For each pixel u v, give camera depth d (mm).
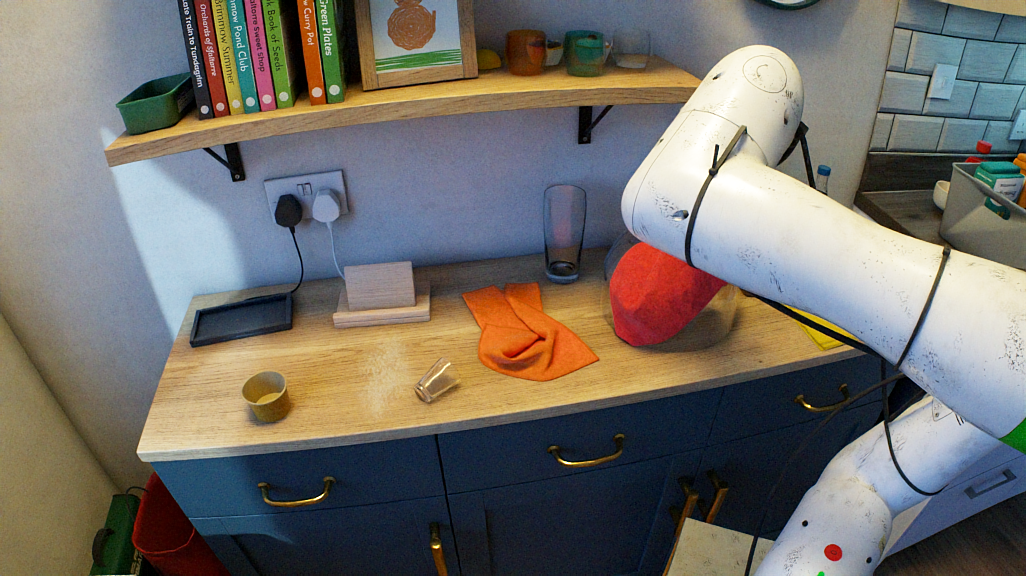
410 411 833
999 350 300
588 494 1023
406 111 751
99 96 806
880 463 604
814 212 402
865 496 599
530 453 904
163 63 809
